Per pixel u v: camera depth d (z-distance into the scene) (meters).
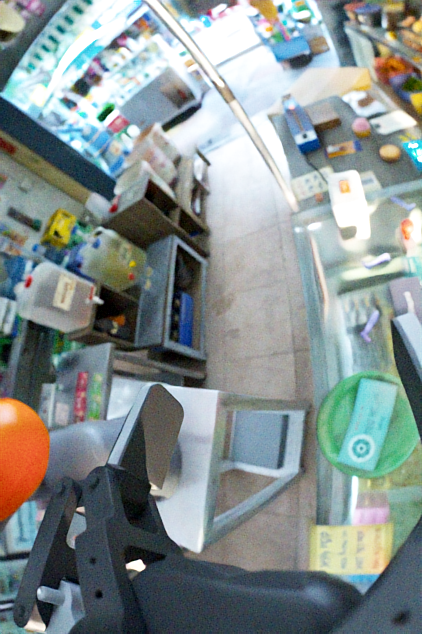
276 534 1.078
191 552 1.264
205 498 0.468
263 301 1.606
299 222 0.560
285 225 1.694
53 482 0.360
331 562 0.292
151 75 2.832
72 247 2.691
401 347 0.058
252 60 3.108
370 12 0.722
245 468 1.183
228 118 2.632
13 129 1.930
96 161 4.523
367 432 0.333
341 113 0.781
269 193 1.869
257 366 1.490
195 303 1.801
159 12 0.188
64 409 1.136
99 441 0.427
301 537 1.008
